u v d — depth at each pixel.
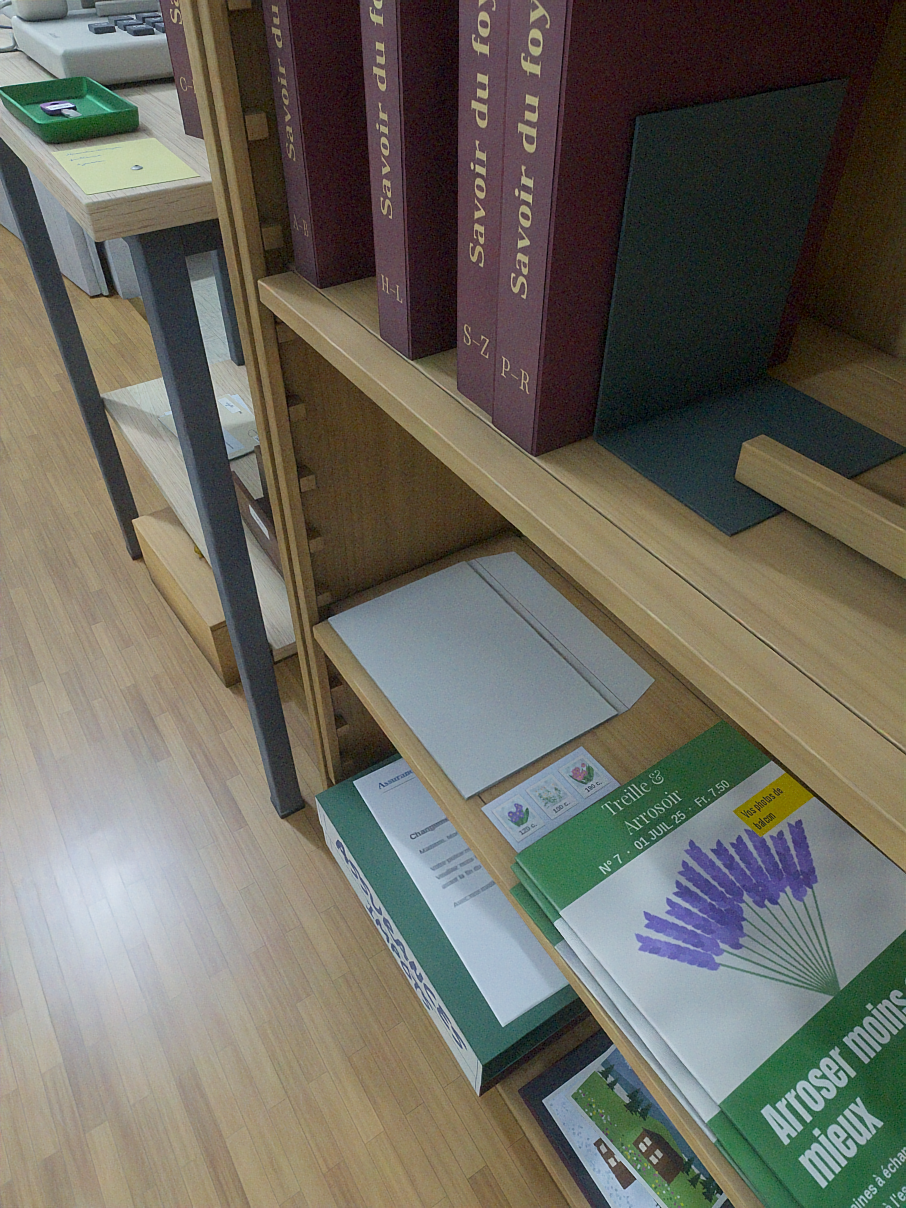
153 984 0.943
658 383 0.408
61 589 1.417
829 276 0.492
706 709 0.697
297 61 0.449
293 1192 0.802
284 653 0.918
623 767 0.654
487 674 0.719
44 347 2.051
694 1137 0.473
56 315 1.170
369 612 0.774
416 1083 0.870
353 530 0.752
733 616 0.320
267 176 0.531
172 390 0.674
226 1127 0.841
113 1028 0.909
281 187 0.540
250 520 1.033
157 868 1.046
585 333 0.367
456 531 0.830
